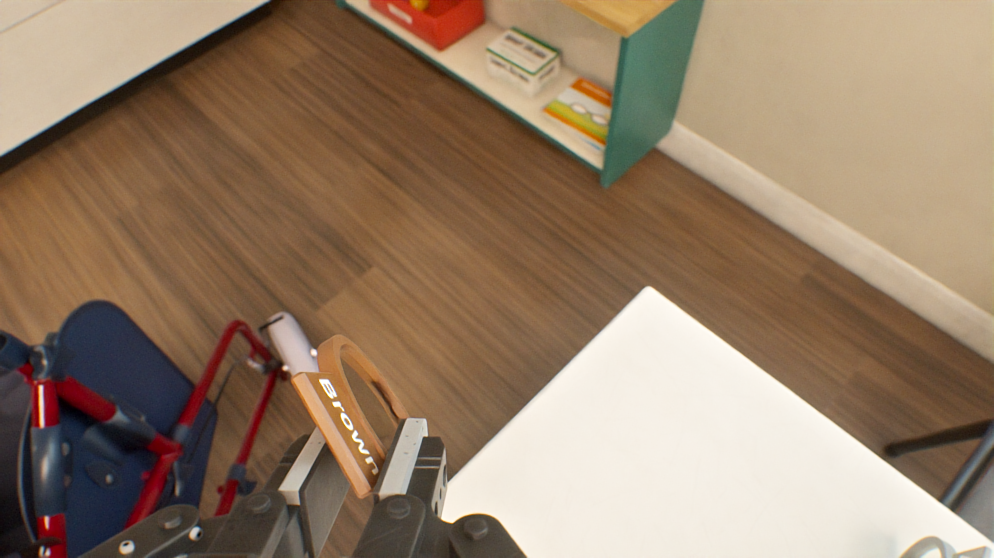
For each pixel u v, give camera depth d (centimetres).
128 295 136.9
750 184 137.7
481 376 123.1
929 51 93.9
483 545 12.9
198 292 136.4
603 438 39.8
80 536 63.0
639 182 147.1
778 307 128.1
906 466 110.1
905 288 124.3
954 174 103.2
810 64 110.1
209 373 87.4
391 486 15.0
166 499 73.3
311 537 15.3
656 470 38.6
